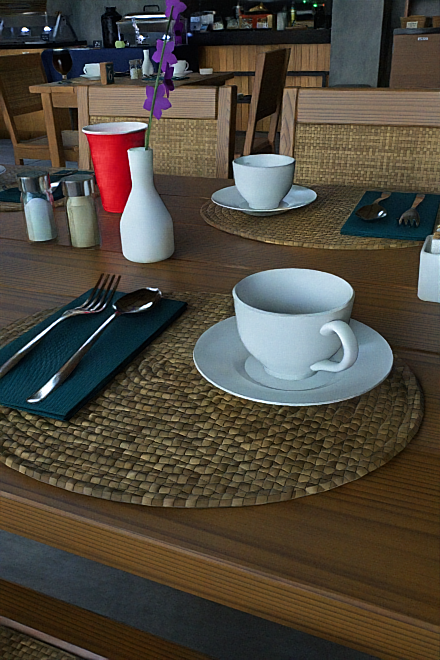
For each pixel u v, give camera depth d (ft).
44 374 1.539
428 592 0.976
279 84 9.780
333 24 16.073
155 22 17.443
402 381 1.503
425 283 1.922
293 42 17.615
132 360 1.636
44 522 1.199
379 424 1.352
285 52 9.522
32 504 1.191
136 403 1.451
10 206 3.081
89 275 2.253
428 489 1.186
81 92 4.880
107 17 18.256
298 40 17.542
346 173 4.211
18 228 2.806
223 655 3.554
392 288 2.059
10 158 17.200
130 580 4.053
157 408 1.429
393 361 1.594
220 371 1.475
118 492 1.177
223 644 3.617
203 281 2.167
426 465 1.249
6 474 1.266
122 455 1.282
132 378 1.559
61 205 3.117
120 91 4.732
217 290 2.091
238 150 9.476
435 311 1.890
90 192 2.396
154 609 3.847
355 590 0.983
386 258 2.313
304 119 4.202
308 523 1.117
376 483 1.206
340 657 3.520
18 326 1.844
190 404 1.444
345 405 1.416
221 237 2.598
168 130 4.684
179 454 1.283
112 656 1.958
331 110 4.115
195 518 1.137
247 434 1.329
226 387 1.391
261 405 1.433
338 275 2.177
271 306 1.600
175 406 1.443
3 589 2.204
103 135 2.773
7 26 19.133
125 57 17.035
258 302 1.576
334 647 3.577
